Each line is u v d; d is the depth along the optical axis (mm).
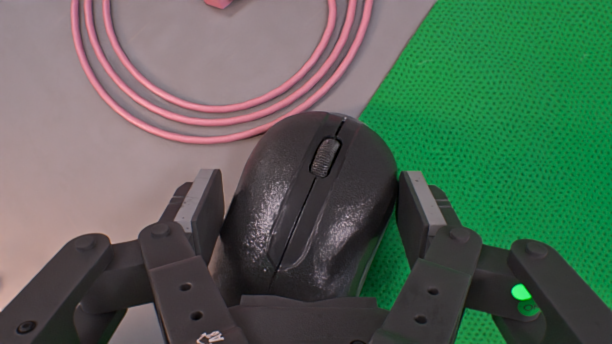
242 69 187
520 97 170
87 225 186
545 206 165
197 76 189
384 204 149
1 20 204
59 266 103
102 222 186
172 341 77
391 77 178
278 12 189
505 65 173
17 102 197
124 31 196
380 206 148
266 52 187
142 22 195
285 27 187
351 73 182
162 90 187
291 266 138
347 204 143
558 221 164
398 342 74
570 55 172
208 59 189
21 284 186
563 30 173
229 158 183
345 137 157
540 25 174
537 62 172
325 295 138
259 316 90
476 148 171
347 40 184
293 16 188
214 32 191
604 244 161
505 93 171
